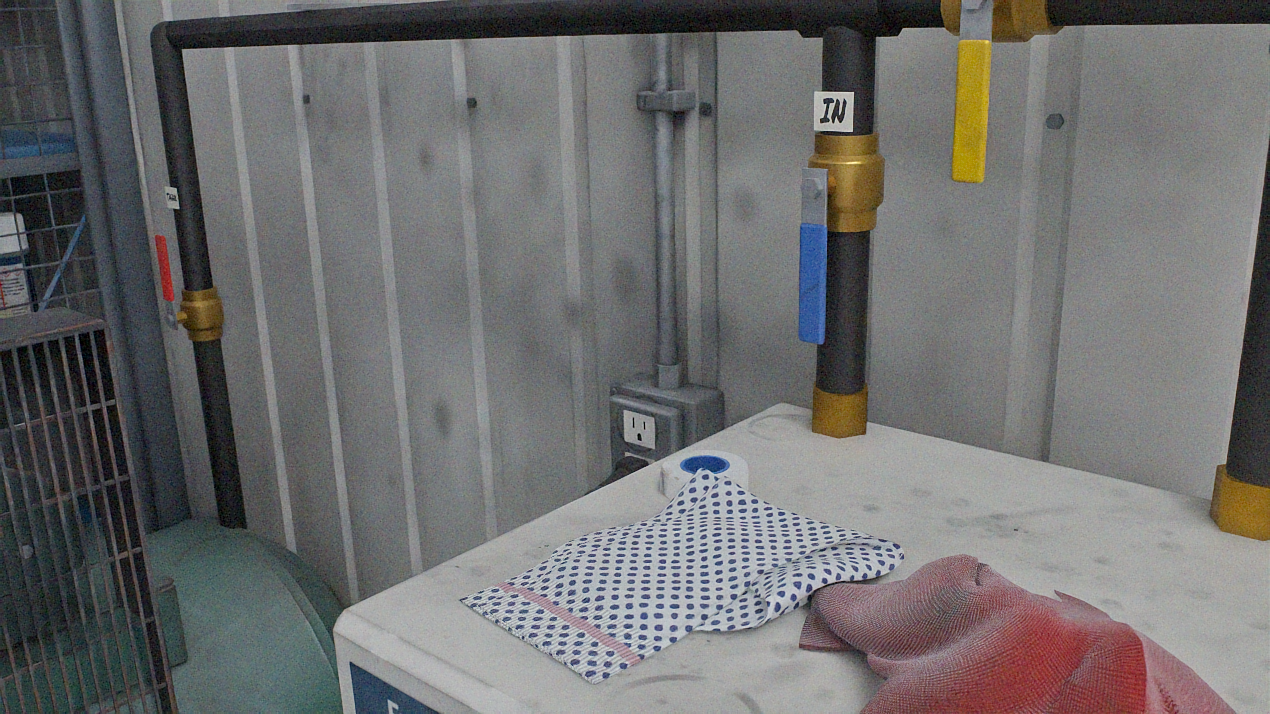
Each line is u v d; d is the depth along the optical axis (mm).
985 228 797
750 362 968
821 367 734
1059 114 748
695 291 997
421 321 1267
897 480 664
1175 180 703
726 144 929
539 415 1170
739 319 964
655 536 580
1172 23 552
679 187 973
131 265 1648
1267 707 432
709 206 968
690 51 936
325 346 1423
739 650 487
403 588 550
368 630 516
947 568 445
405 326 1305
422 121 1182
